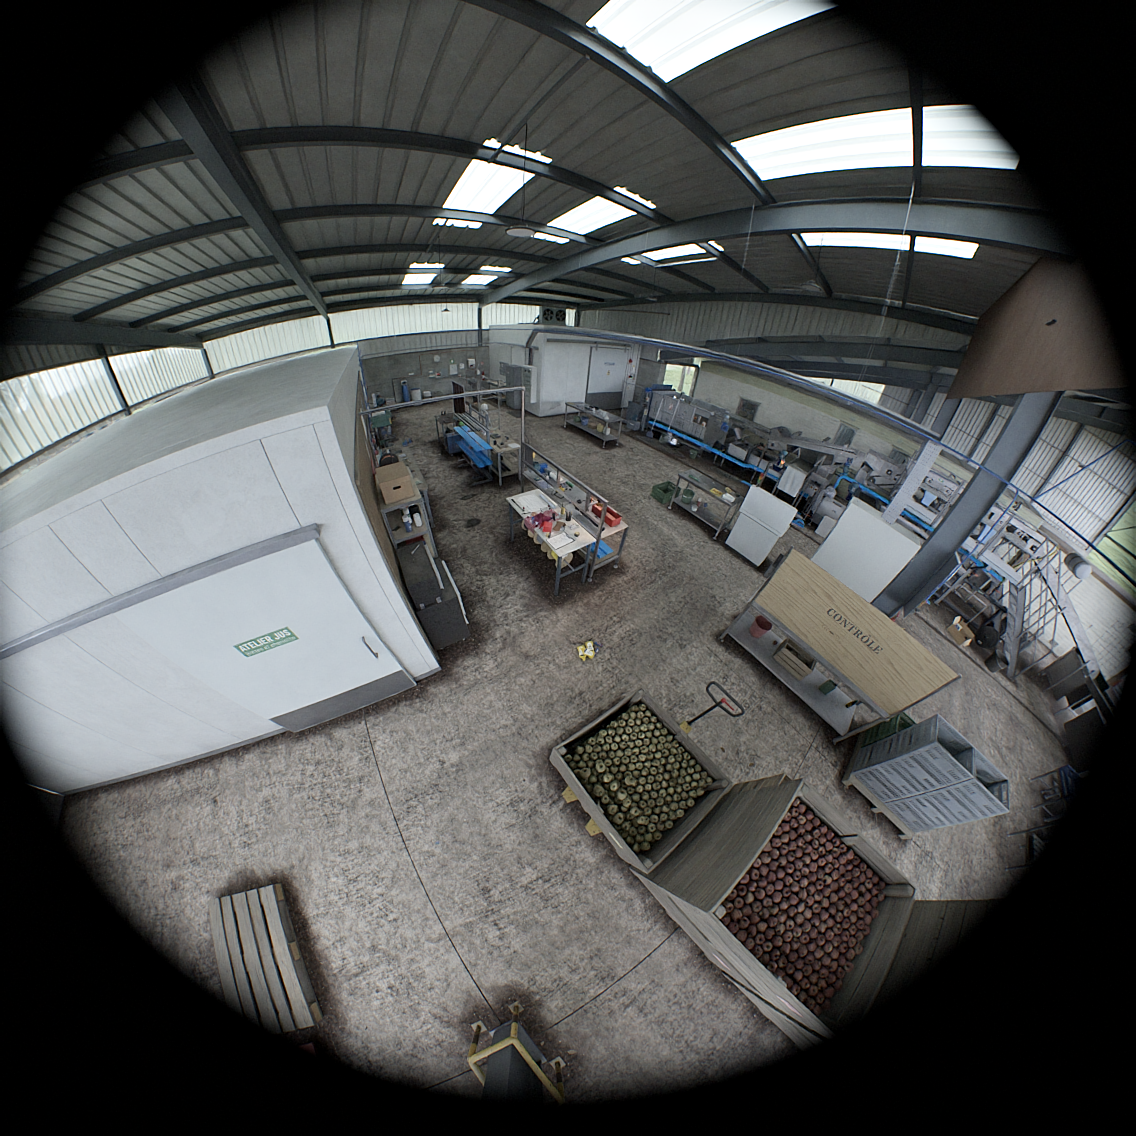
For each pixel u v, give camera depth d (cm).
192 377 541.2
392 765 213.1
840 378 1236.6
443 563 325.1
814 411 767.1
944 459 452.2
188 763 137.6
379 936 87.9
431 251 510.1
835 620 214.5
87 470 65.8
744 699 285.0
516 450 814.0
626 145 201.3
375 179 229.9
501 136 188.5
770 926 54.2
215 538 108.5
